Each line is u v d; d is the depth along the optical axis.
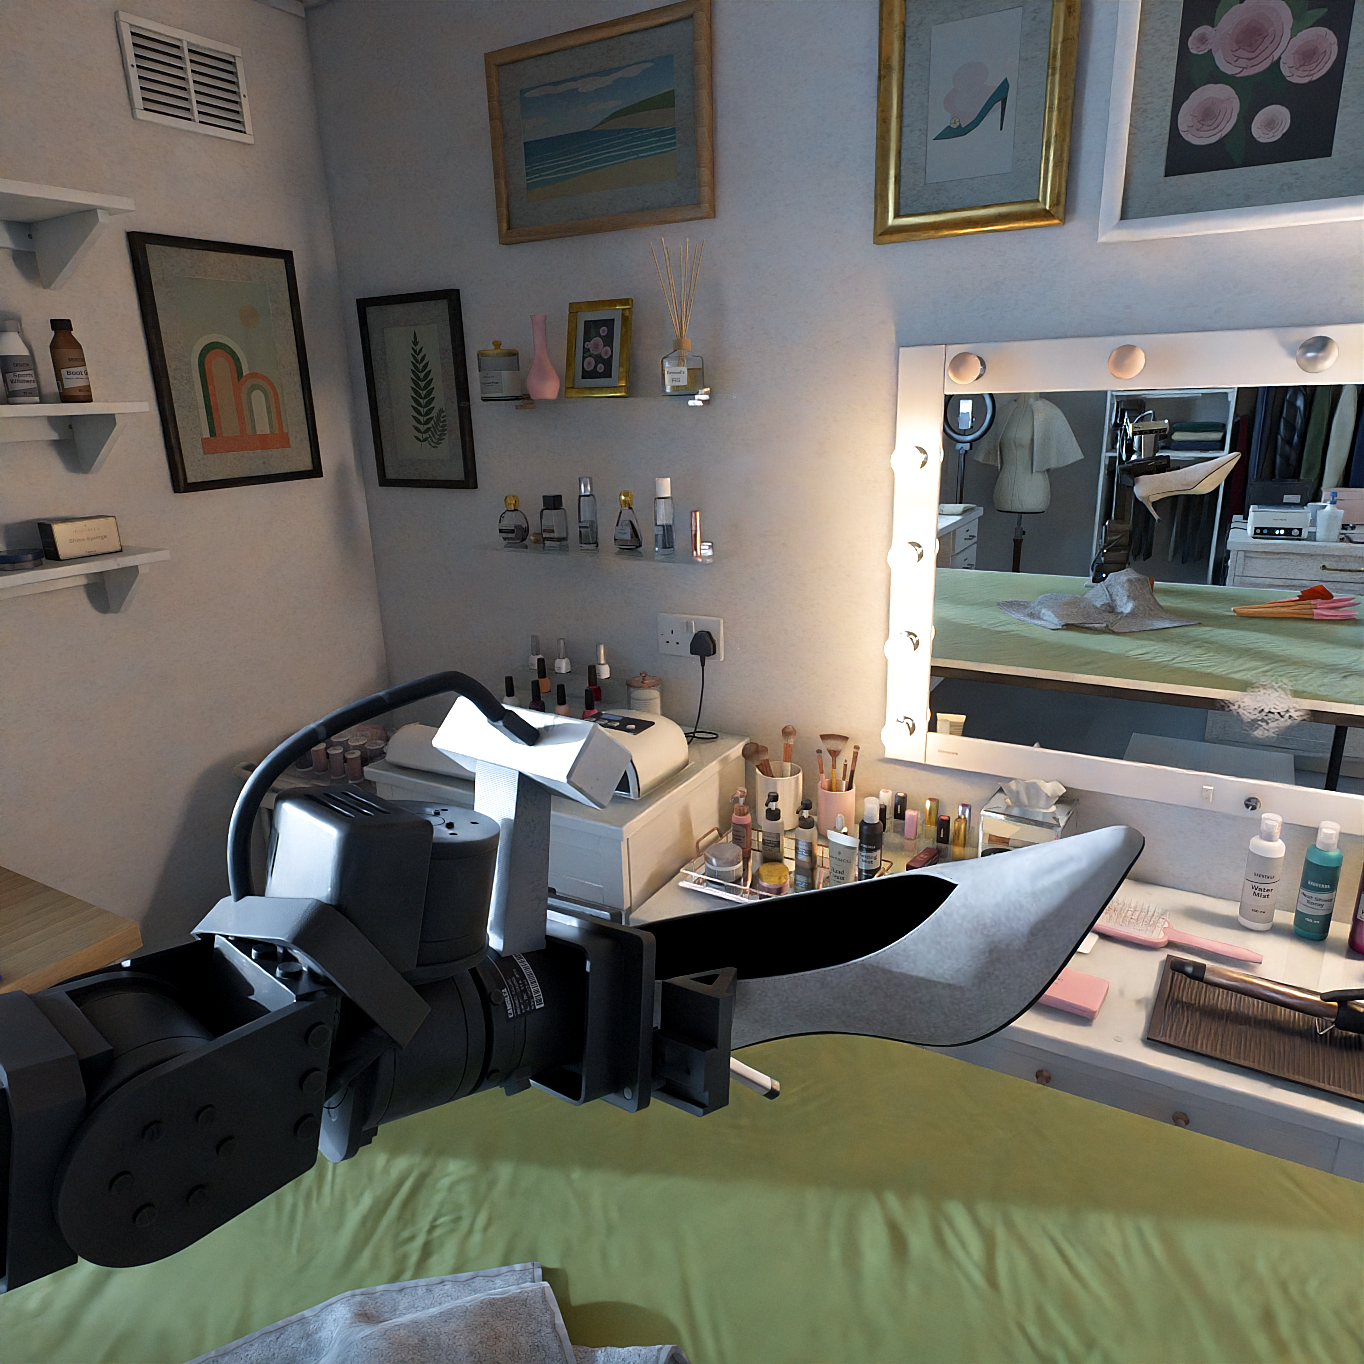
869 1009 0.429
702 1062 0.375
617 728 1.647
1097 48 1.305
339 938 0.294
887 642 1.589
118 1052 0.269
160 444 1.810
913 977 0.419
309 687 2.177
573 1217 0.803
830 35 1.470
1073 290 1.398
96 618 1.747
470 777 1.686
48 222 1.528
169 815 1.919
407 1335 0.663
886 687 1.715
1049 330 1.428
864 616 1.700
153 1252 0.266
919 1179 0.830
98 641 1.756
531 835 0.375
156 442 1.803
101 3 1.628
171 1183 0.267
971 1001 0.415
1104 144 1.331
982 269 1.452
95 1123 0.249
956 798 1.705
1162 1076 1.152
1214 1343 0.681
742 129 1.576
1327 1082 1.106
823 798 1.732
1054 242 1.394
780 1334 0.698
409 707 2.370
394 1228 0.798
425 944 0.326
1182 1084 1.142
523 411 1.953
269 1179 0.290
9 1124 0.248
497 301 1.912
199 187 1.814
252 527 2.000
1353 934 1.354
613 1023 0.379
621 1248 0.772
